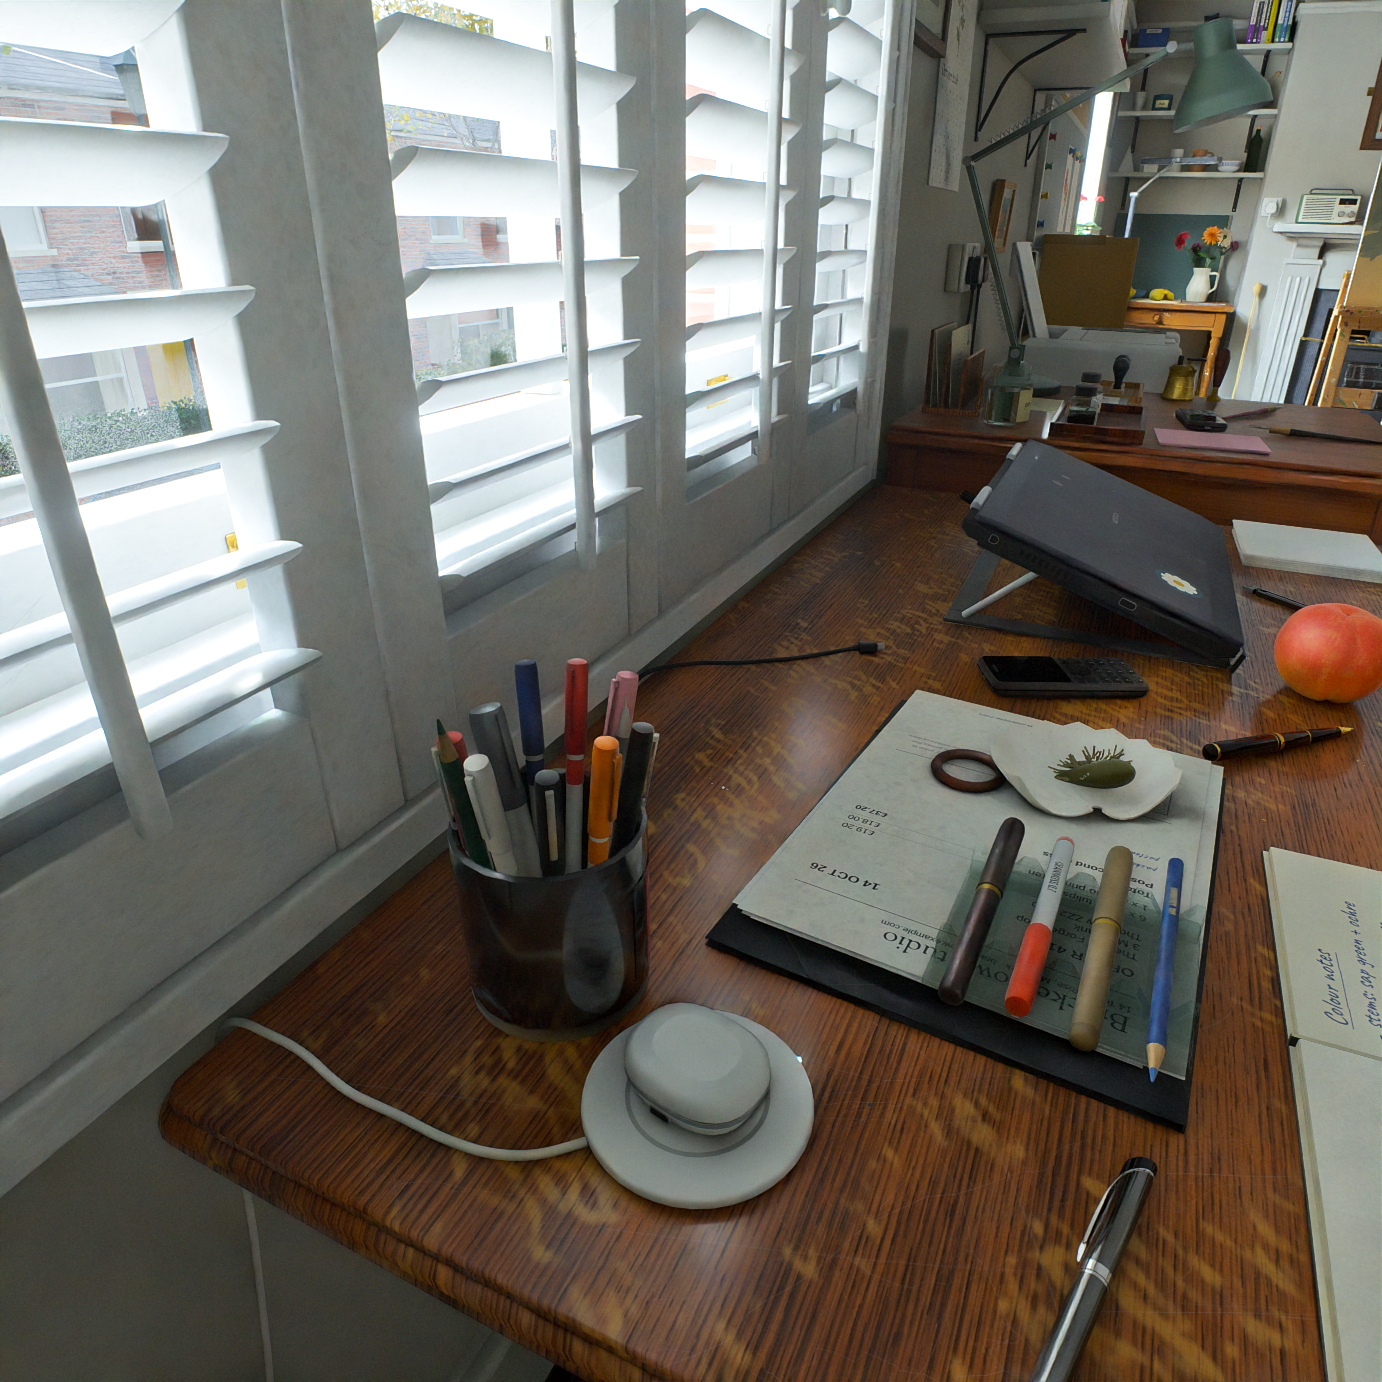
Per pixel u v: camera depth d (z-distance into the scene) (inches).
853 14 37.90
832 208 37.19
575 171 18.95
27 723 14.68
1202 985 17.58
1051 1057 16.06
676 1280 12.77
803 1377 11.64
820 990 17.78
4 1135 12.88
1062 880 18.30
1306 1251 13.02
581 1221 13.56
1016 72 78.41
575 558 25.43
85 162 11.41
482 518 25.18
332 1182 14.07
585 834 18.39
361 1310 25.14
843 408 47.07
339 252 15.52
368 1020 17.04
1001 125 76.59
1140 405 59.29
